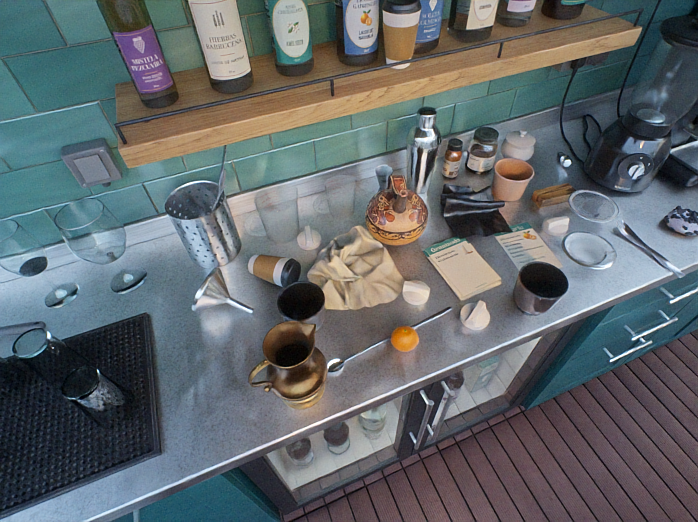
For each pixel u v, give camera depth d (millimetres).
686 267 880
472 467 1450
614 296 835
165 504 755
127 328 814
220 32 609
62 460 657
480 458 1468
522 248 928
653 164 966
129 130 621
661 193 1037
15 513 611
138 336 797
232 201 995
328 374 743
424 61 745
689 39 777
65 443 674
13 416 705
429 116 903
